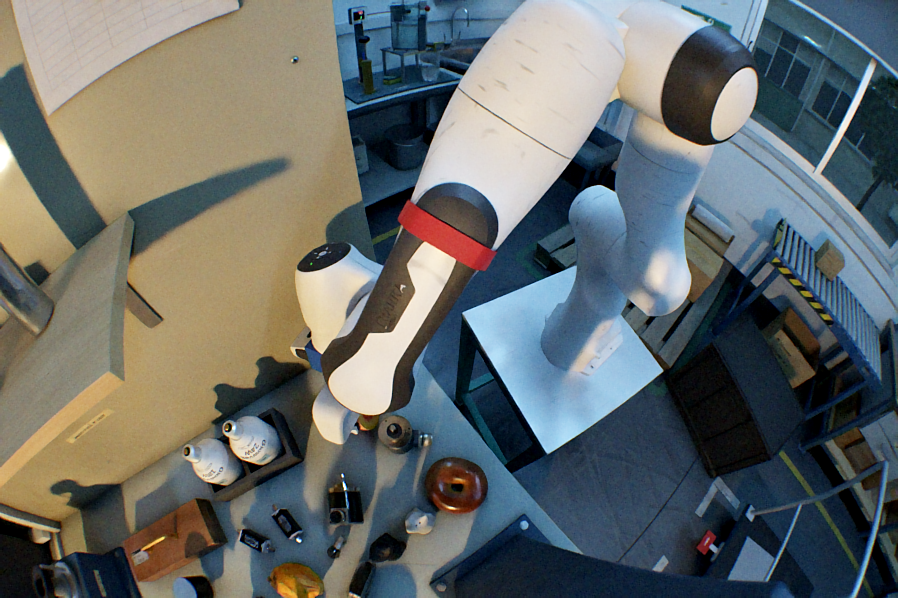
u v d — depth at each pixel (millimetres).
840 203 1000
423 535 455
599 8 190
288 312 489
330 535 440
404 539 449
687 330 1490
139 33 124
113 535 313
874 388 690
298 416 565
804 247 1237
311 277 334
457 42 2059
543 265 1870
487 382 1249
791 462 1103
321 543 429
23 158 89
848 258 1027
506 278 1823
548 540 443
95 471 324
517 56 173
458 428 574
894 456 485
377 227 2033
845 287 1036
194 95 206
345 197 420
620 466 1221
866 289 945
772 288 1624
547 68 170
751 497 1039
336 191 404
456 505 461
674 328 1639
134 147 190
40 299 123
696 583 87
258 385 550
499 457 1072
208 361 427
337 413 415
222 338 423
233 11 174
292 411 569
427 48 1527
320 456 524
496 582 289
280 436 493
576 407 664
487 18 2064
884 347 855
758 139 1292
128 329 288
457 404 1329
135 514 366
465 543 450
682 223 368
